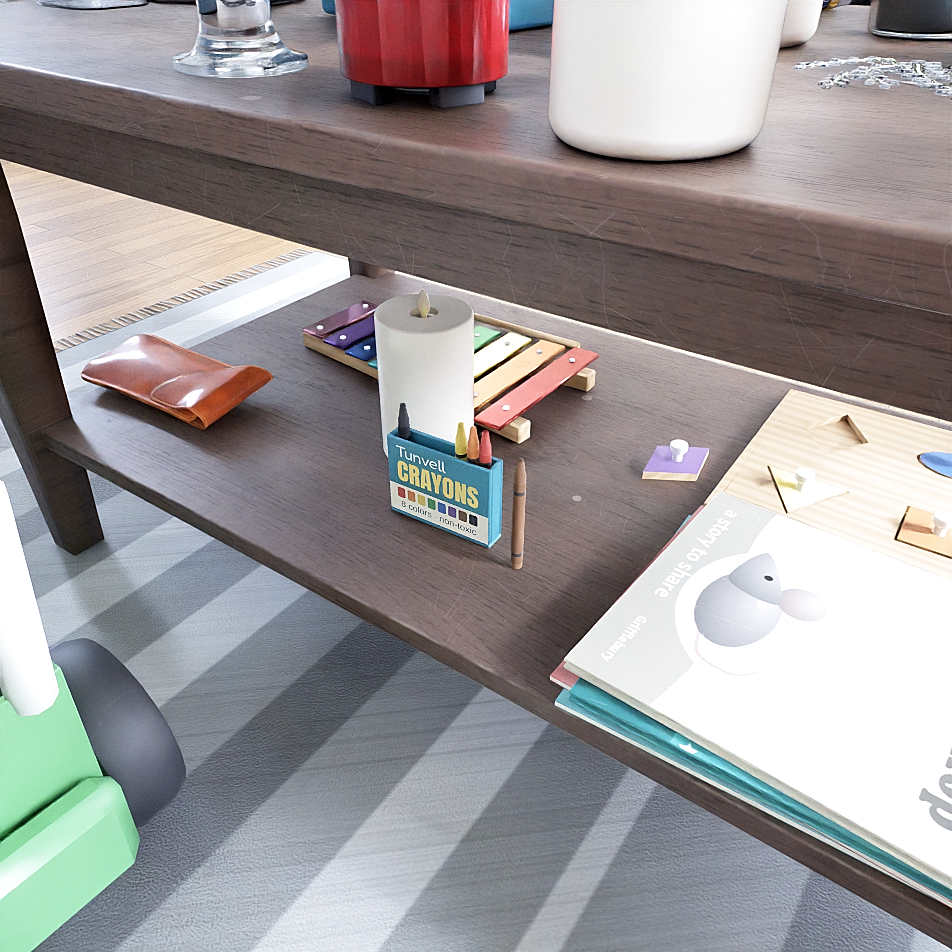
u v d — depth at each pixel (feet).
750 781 1.373
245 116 1.135
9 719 1.344
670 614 1.655
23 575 1.168
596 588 1.832
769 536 1.861
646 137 0.880
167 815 1.884
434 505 1.971
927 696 1.490
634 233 0.878
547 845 1.823
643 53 0.838
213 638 2.331
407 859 1.796
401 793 1.927
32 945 1.427
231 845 1.824
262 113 1.122
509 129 1.046
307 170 1.113
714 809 1.433
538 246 1.111
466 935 1.667
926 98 1.187
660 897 1.732
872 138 0.997
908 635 1.612
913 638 1.606
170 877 1.767
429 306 2.042
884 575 1.755
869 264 0.759
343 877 1.764
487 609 1.776
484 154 0.949
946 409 0.906
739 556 1.803
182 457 2.263
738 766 1.393
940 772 1.362
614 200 0.874
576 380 2.567
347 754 2.015
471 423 2.195
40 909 1.411
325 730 2.073
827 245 0.772
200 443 2.322
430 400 2.056
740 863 1.794
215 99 1.190
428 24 1.071
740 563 1.784
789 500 2.045
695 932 1.675
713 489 2.144
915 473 2.149
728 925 1.687
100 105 1.307
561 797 1.920
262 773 1.972
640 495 2.121
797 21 1.547
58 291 4.447
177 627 2.367
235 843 1.828
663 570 1.764
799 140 0.992
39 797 1.449
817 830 1.342
